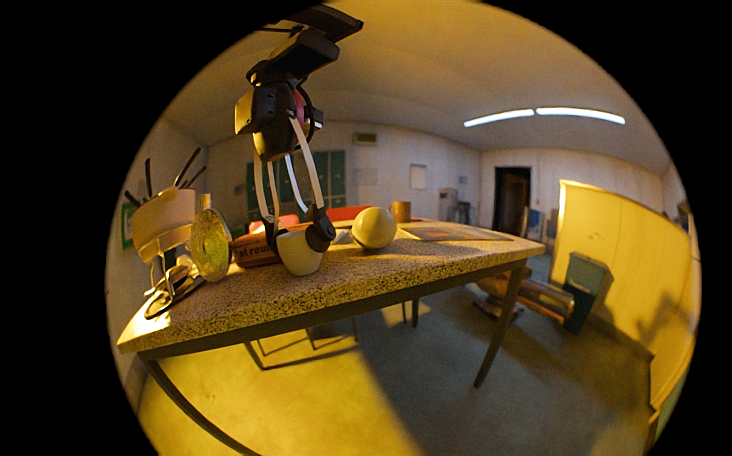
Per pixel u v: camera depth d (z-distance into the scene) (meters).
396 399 0.764
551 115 1.244
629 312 0.679
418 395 0.785
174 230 0.117
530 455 0.388
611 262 0.837
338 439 0.547
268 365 0.863
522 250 0.381
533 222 3.065
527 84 0.797
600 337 0.914
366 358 1.011
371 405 0.728
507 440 0.497
